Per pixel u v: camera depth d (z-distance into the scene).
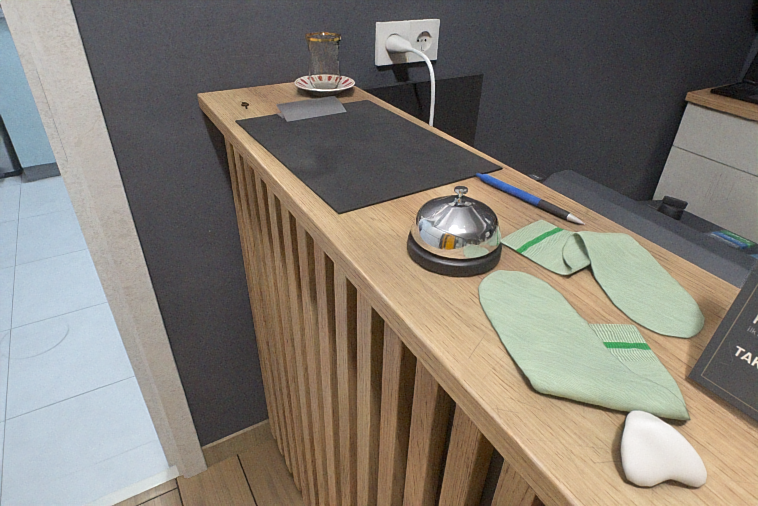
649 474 0.247
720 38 1.596
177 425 1.180
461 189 0.403
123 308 0.973
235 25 0.824
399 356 0.460
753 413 0.283
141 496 1.246
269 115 0.730
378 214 0.490
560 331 0.345
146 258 0.947
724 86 1.616
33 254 2.139
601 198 0.547
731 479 0.258
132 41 0.758
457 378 0.315
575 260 0.414
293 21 0.870
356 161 0.593
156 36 0.772
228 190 0.966
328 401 0.726
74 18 0.695
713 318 0.369
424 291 0.387
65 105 0.740
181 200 0.926
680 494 0.250
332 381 0.694
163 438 1.256
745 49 1.712
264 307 0.959
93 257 0.935
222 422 1.277
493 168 0.587
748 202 1.536
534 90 1.268
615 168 1.651
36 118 2.576
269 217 0.770
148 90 0.804
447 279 0.402
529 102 1.281
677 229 0.492
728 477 0.259
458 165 0.592
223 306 1.097
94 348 1.676
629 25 1.334
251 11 0.826
